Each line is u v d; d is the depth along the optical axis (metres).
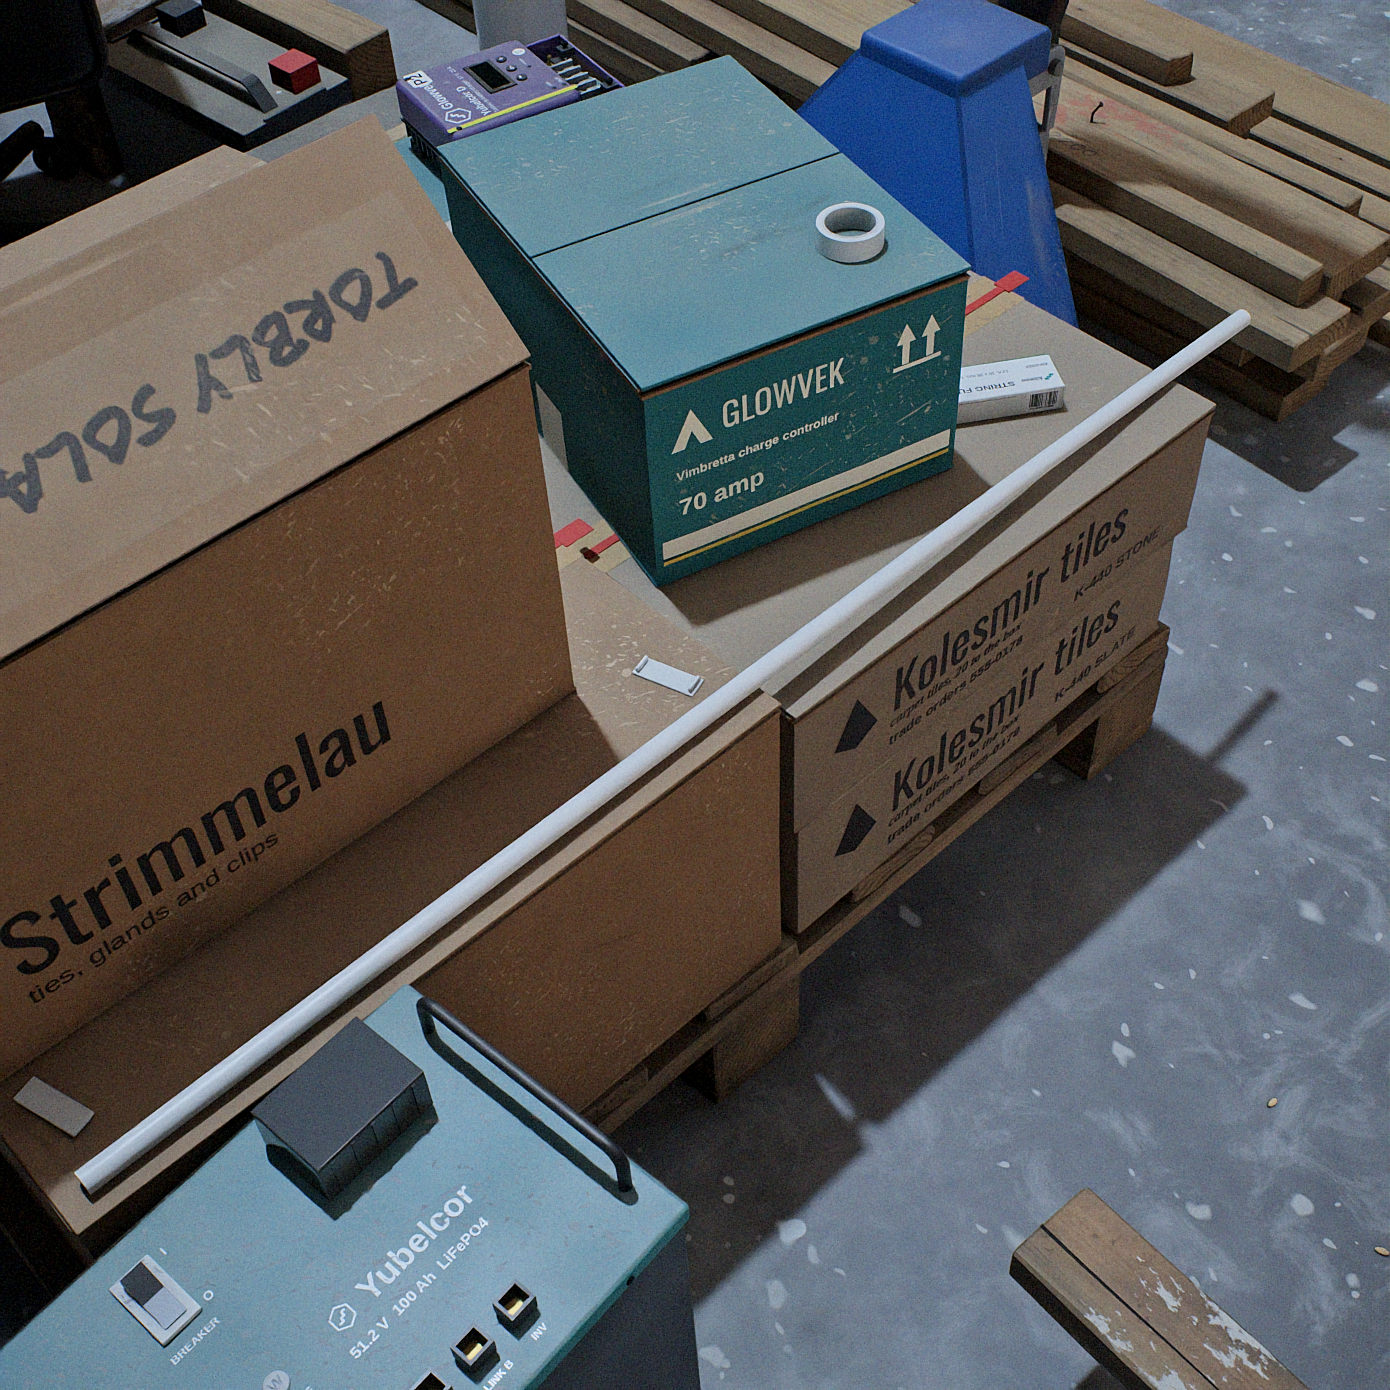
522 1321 0.918
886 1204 1.457
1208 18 2.705
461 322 1.021
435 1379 0.896
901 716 1.378
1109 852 1.681
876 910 1.649
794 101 2.421
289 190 0.993
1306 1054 1.531
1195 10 2.723
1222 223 1.957
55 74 1.911
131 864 1.038
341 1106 0.981
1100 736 1.690
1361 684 1.807
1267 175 2.082
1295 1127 1.486
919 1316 1.394
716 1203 1.464
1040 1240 1.221
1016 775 1.595
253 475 0.957
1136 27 2.247
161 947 1.096
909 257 1.294
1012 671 1.487
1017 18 1.871
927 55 1.829
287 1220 0.965
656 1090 1.414
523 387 1.050
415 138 1.768
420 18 2.811
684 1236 0.984
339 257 0.998
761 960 1.448
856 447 1.354
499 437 1.058
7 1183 1.345
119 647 0.942
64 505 0.915
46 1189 1.016
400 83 1.726
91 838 1.004
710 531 1.336
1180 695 1.807
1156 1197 1.451
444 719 1.167
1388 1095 1.502
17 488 0.907
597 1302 0.927
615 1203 0.963
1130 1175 1.464
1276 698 1.799
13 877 0.979
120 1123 1.042
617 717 1.234
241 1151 0.993
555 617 1.191
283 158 0.995
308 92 2.281
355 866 1.159
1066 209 2.054
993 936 1.625
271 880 1.135
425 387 1.005
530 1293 0.916
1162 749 1.762
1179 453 1.473
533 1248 0.948
